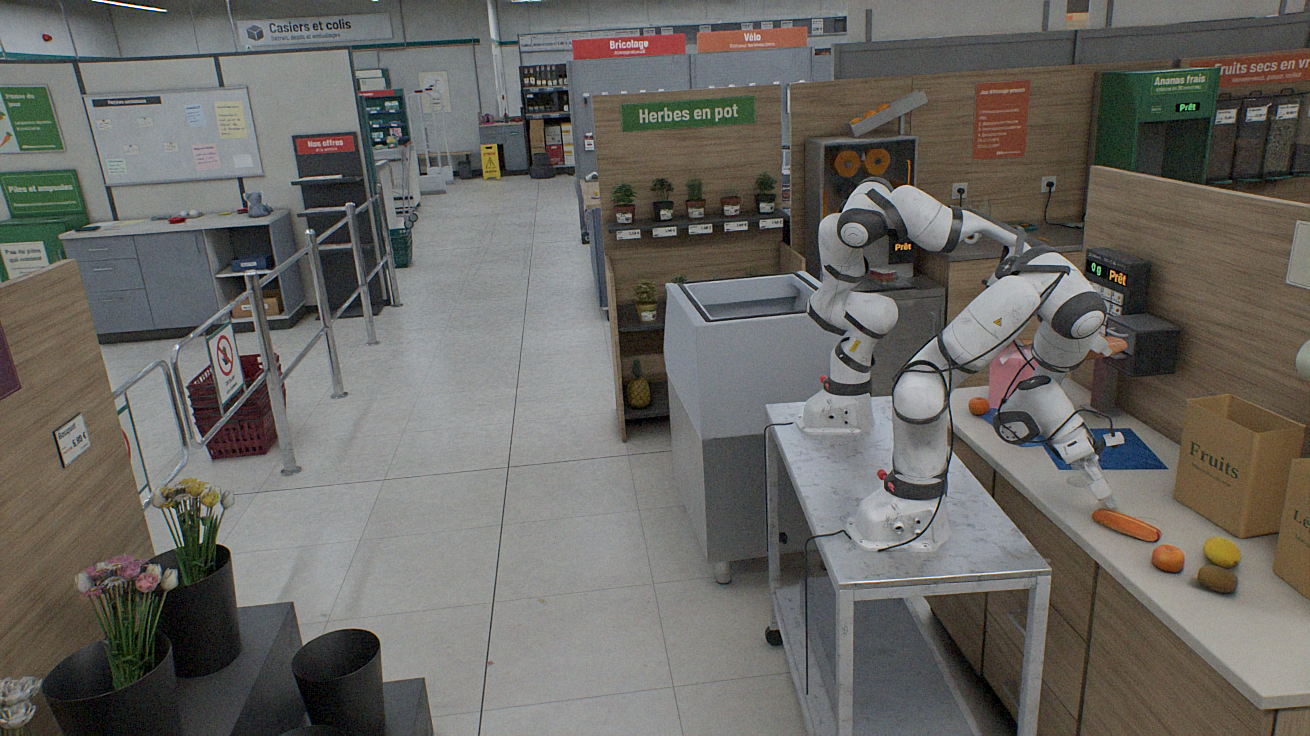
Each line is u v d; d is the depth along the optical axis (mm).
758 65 9900
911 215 2186
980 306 1794
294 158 7309
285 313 7140
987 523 2040
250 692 2175
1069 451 1970
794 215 4938
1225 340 2250
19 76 6896
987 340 1790
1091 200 2768
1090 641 2097
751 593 3347
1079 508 2159
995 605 2550
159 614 1956
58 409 2060
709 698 2816
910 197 2185
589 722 2742
